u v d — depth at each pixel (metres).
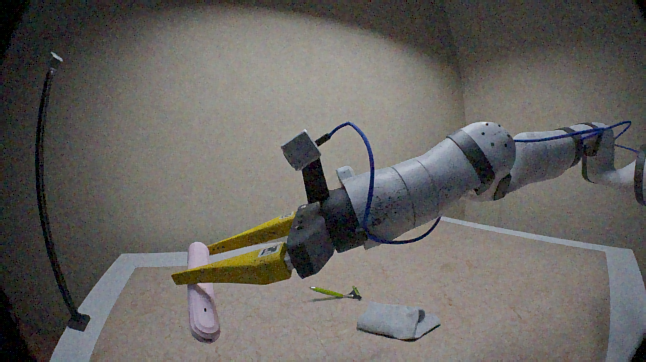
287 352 0.318
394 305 0.460
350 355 0.312
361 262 0.720
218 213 0.889
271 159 0.983
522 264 0.518
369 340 0.350
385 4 1.229
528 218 1.148
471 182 0.197
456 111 1.560
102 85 0.581
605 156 0.171
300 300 0.500
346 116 1.135
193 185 0.837
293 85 1.005
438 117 1.456
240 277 0.164
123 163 0.679
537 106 1.033
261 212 0.974
